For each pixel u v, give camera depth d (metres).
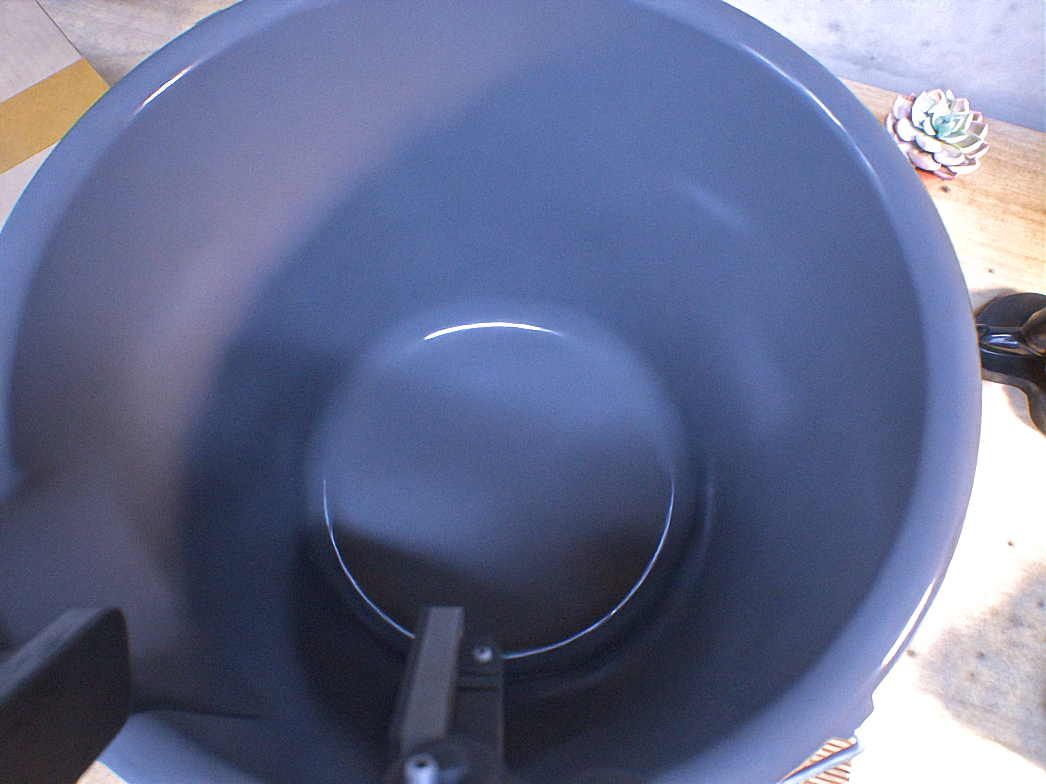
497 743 0.097
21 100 0.437
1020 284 0.549
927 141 0.514
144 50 0.609
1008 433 0.505
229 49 0.306
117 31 0.616
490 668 0.114
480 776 0.083
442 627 0.118
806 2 0.587
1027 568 0.471
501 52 0.349
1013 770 0.427
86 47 0.608
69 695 0.112
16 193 0.412
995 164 0.591
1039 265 0.556
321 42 0.327
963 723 0.435
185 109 0.307
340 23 0.324
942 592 0.464
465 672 0.113
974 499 0.487
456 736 0.090
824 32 0.605
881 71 0.621
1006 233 0.566
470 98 0.371
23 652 0.110
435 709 0.097
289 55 0.324
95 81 0.443
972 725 0.435
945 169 0.520
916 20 0.571
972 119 0.531
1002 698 0.441
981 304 0.542
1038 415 0.502
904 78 0.620
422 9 0.329
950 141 0.513
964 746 0.431
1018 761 0.428
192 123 0.313
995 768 0.427
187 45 0.298
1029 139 0.601
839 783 0.418
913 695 0.441
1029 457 0.499
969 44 0.575
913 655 0.449
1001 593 0.464
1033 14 0.539
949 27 0.568
